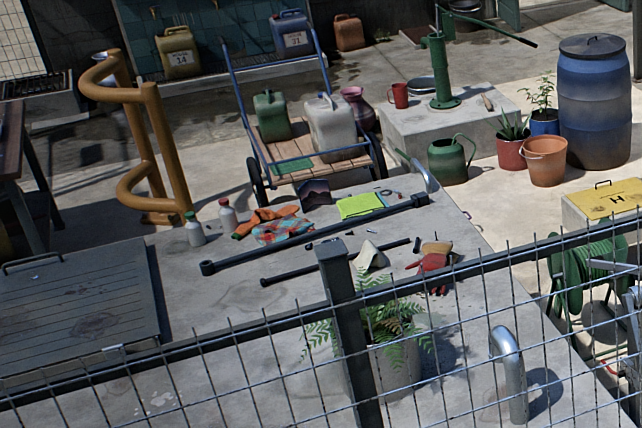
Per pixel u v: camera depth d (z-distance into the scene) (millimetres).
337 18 8236
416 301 3179
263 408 2723
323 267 1702
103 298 3162
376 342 2710
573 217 5334
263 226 3627
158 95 4758
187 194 5058
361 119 6634
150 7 7458
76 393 2806
